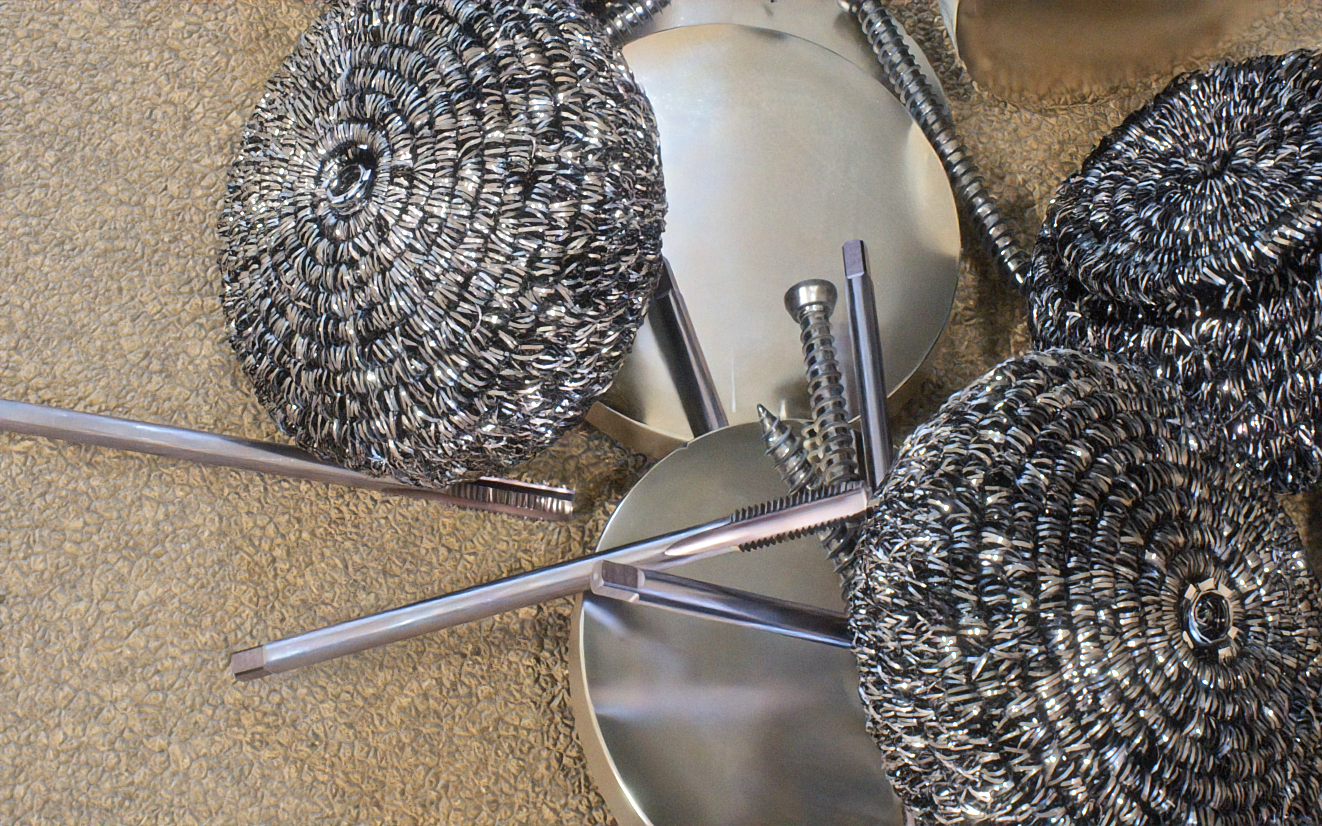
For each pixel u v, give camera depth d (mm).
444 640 657
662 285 670
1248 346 621
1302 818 579
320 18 670
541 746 645
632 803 598
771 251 685
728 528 602
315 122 650
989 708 552
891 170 697
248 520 670
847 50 726
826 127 702
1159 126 669
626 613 617
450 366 626
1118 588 562
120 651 653
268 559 665
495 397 626
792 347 673
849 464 637
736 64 711
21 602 658
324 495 674
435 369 623
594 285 627
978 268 709
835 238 687
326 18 671
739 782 604
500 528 671
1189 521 578
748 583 626
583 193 621
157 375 688
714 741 608
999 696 554
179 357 690
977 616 559
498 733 646
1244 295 697
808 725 614
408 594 662
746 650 619
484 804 638
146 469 676
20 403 676
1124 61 722
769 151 699
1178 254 636
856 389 668
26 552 664
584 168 622
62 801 636
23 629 655
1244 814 571
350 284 637
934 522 564
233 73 730
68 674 650
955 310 703
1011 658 552
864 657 579
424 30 645
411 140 634
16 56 731
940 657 558
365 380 636
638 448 668
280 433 681
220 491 673
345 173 647
